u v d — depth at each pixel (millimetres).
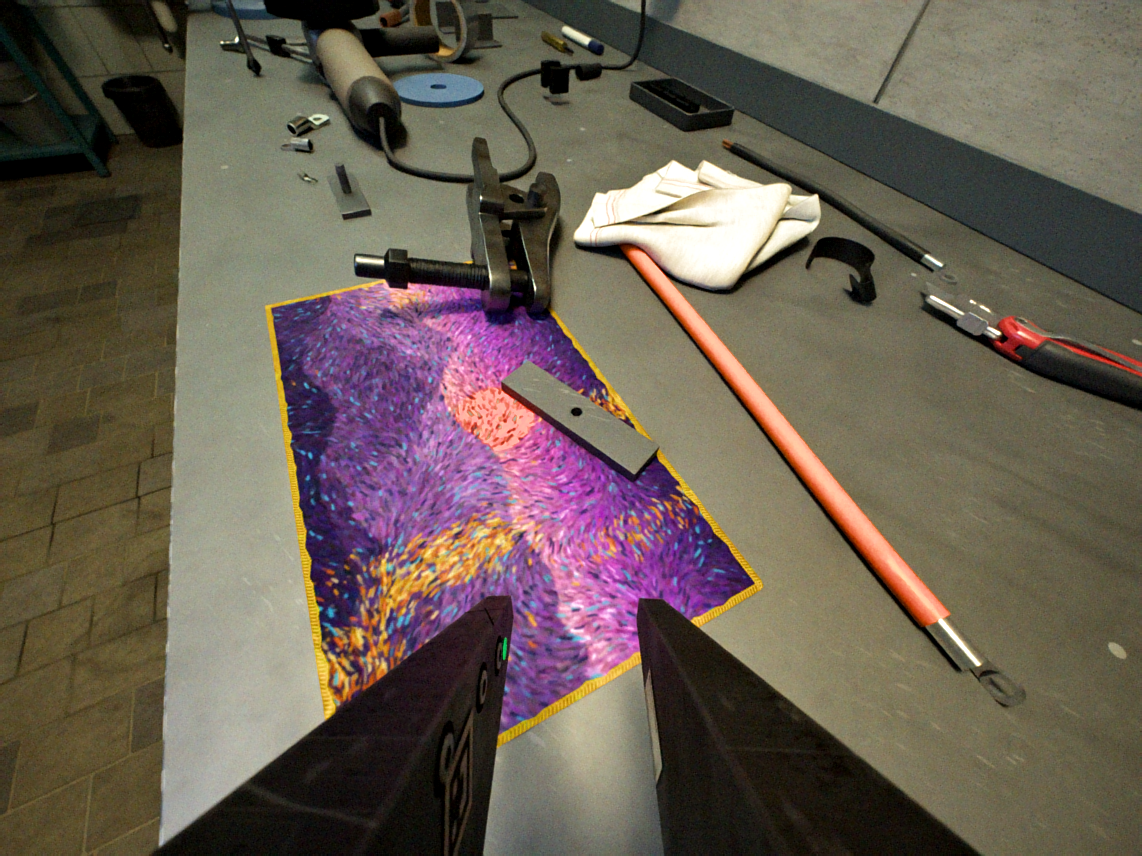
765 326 328
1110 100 347
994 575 216
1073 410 289
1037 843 156
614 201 393
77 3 2138
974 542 227
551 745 166
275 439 245
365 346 293
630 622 194
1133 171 348
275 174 440
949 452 263
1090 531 234
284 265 346
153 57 2368
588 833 152
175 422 249
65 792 798
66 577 1024
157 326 1562
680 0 669
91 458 1221
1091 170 367
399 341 298
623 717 173
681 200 369
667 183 402
